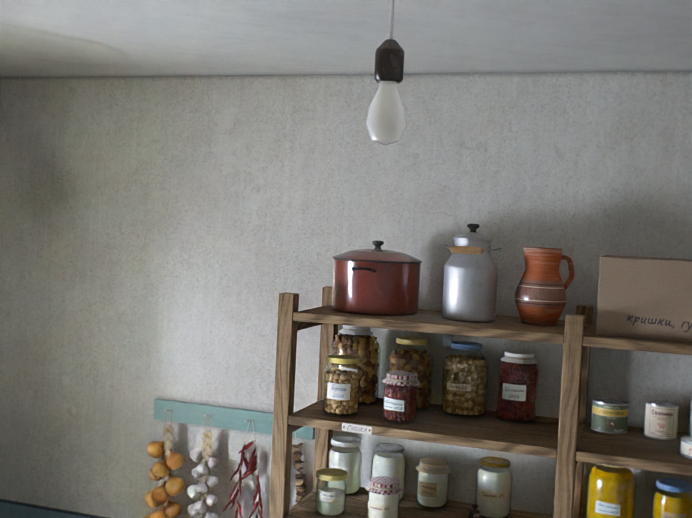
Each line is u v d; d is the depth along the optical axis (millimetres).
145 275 3144
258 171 2994
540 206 2696
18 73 3214
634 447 2334
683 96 2559
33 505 3319
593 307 2653
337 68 2791
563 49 2340
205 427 3080
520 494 2735
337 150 2902
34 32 2455
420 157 2813
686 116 2558
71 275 3243
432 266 2808
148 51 2657
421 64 2653
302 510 2603
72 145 3229
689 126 2556
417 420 2534
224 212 3039
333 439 2789
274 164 2975
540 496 2716
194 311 3084
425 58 2556
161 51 2647
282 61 2715
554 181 2681
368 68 2764
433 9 1981
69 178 3237
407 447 2848
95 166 3200
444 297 2504
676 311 2231
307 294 2947
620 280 2273
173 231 3104
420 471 2678
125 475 3188
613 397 2640
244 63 2782
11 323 3334
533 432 2453
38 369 3299
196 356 3085
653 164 2589
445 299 2496
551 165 2683
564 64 2545
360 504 2685
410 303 2550
